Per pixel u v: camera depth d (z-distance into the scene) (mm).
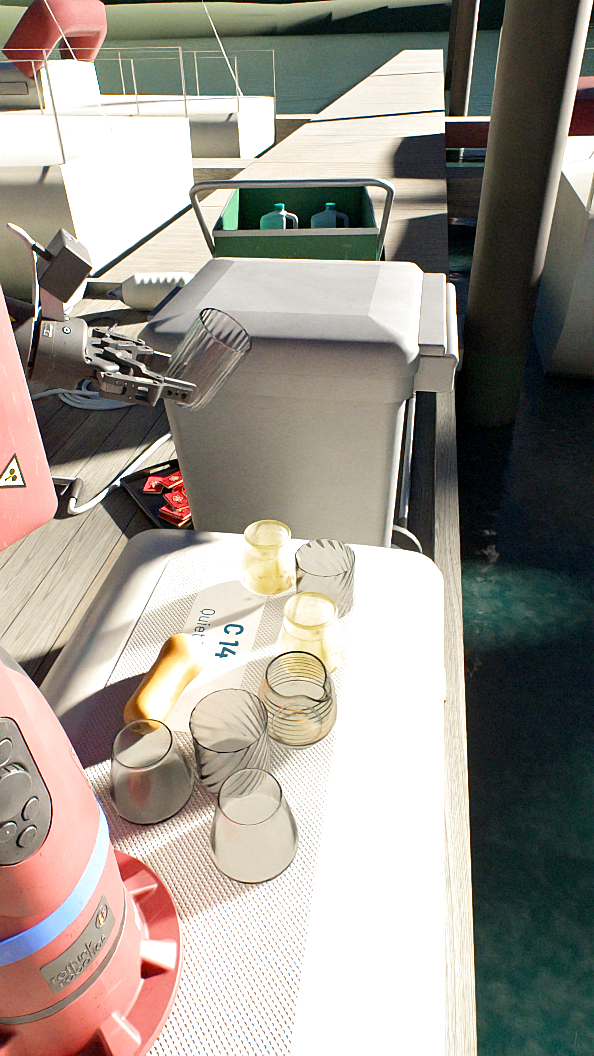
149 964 580
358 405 1163
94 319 3751
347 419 1183
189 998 577
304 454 1243
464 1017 1034
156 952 587
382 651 900
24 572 2022
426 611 1012
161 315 1195
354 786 739
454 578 1849
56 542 2137
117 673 871
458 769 1376
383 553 1070
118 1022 544
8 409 394
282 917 628
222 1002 574
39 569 2031
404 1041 579
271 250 2642
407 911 662
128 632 932
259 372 1143
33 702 479
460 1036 1014
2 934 447
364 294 1232
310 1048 549
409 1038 584
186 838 692
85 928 486
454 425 2549
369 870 669
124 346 758
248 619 944
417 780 782
